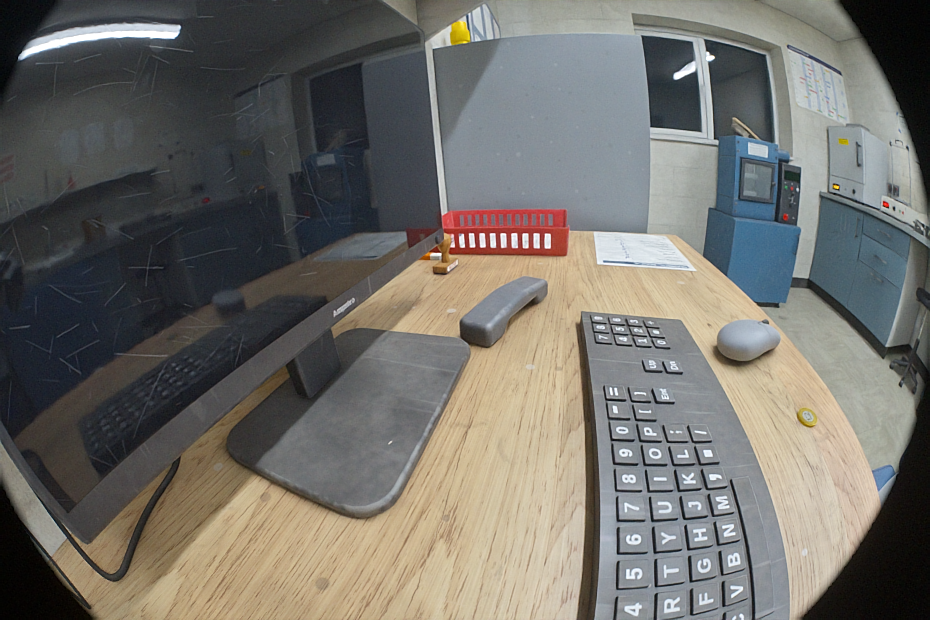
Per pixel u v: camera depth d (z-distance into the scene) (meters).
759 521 0.105
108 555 0.090
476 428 0.262
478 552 0.158
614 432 0.211
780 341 0.285
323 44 0.201
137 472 0.093
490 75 0.819
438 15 0.696
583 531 0.160
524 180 0.917
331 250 0.245
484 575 0.142
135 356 0.104
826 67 0.890
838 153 1.101
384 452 0.228
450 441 0.250
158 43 0.086
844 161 1.047
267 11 0.143
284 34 0.163
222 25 0.117
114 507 0.073
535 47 0.746
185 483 0.192
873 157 0.707
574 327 0.401
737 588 0.071
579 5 1.657
